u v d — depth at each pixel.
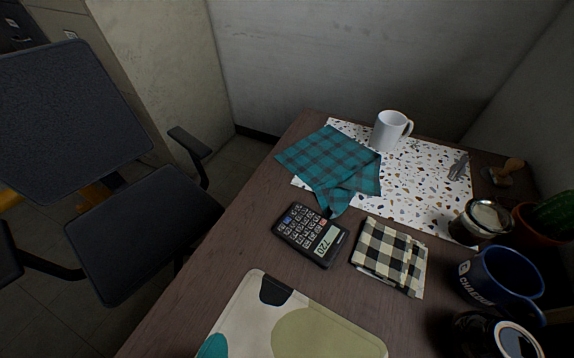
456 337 0.317
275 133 1.699
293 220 0.485
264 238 0.475
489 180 0.573
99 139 0.781
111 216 0.830
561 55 0.642
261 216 0.511
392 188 0.559
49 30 0.975
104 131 0.781
